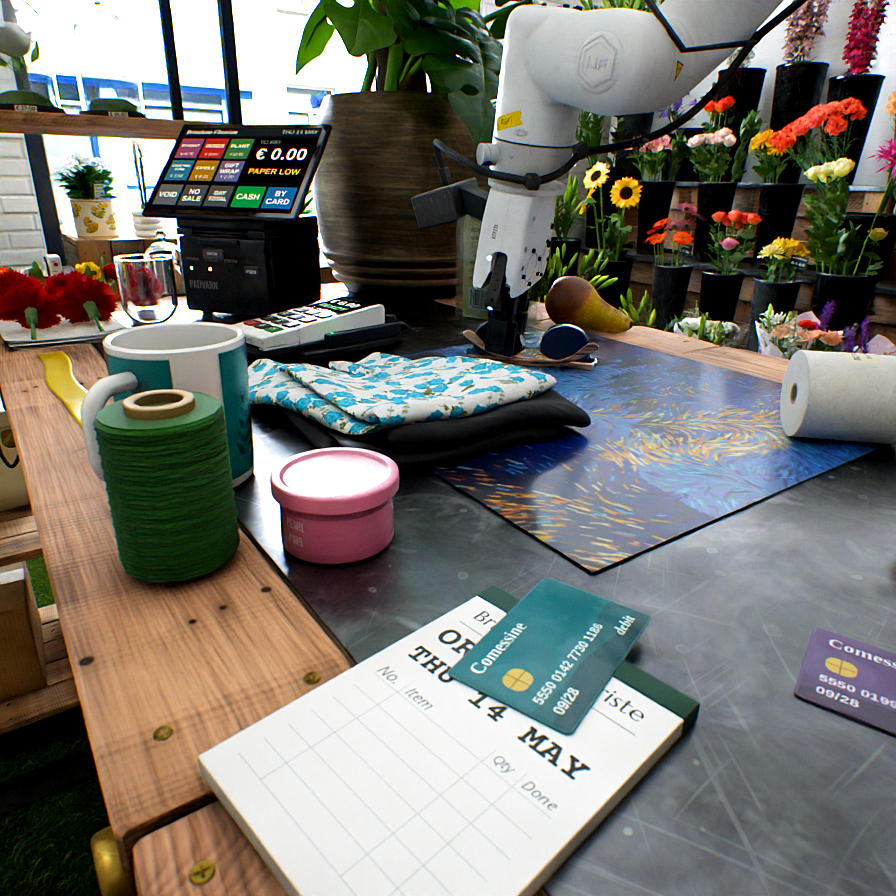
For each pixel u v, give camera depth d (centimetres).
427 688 25.6
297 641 29.3
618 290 326.3
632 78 50.2
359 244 103.4
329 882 18.5
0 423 128.1
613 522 39.5
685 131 341.0
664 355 77.1
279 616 30.9
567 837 19.9
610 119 398.7
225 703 25.8
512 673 26.3
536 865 19.1
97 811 122.8
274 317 74.9
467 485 43.9
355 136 96.9
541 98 56.7
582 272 315.2
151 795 22.0
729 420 56.7
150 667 27.6
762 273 264.3
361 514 34.4
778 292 264.1
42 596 184.7
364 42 80.6
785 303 265.6
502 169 60.9
